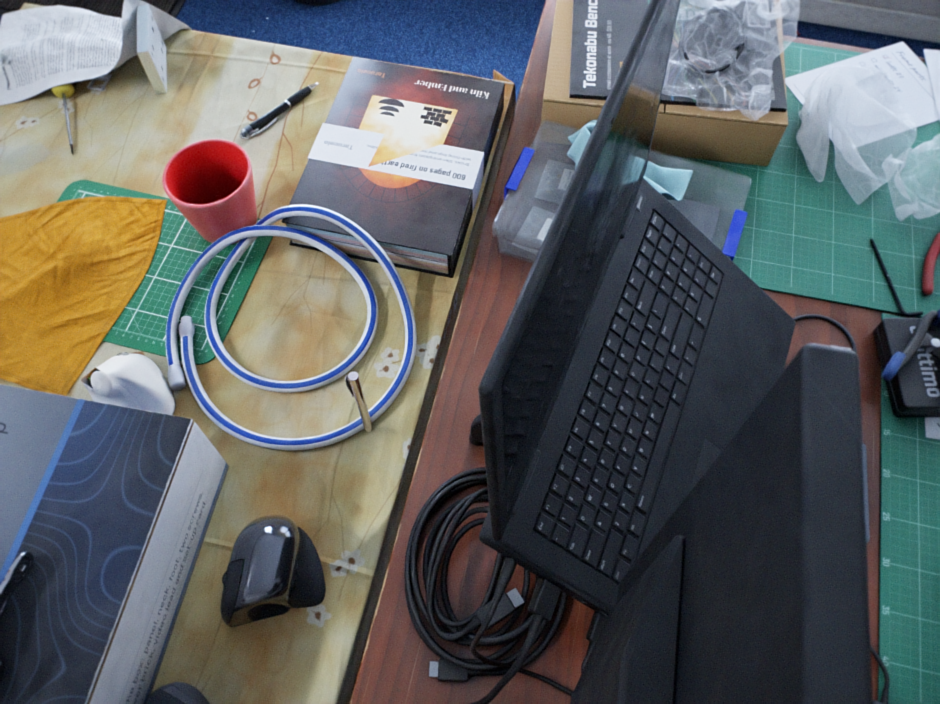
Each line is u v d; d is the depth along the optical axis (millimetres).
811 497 248
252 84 1162
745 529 304
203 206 933
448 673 771
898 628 796
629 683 371
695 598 363
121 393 874
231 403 926
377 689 774
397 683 777
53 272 985
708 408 812
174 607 803
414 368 943
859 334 956
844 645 227
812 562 238
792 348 948
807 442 257
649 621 384
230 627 810
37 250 1022
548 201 1050
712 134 1036
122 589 696
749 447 317
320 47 2255
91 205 1056
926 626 797
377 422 913
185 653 799
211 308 968
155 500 733
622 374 755
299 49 1192
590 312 747
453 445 892
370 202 999
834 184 1058
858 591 234
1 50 1161
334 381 939
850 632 229
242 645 802
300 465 891
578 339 711
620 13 1085
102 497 734
